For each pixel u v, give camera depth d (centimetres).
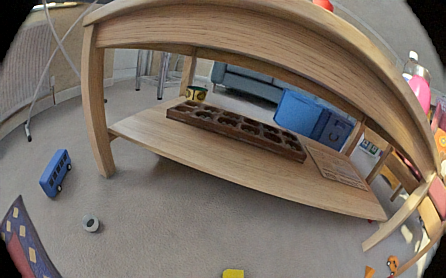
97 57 17.8
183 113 40.1
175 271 20.9
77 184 27.3
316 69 12.2
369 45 6.7
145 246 23.3
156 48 35.4
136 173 39.3
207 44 13.8
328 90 51.6
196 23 12.5
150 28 13.4
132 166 41.1
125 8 10.2
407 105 7.3
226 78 150.0
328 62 11.2
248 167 31.2
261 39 12.2
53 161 22.0
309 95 132.8
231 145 37.5
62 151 26.3
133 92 107.8
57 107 56.6
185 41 14.0
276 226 35.7
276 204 43.0
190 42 14.0
